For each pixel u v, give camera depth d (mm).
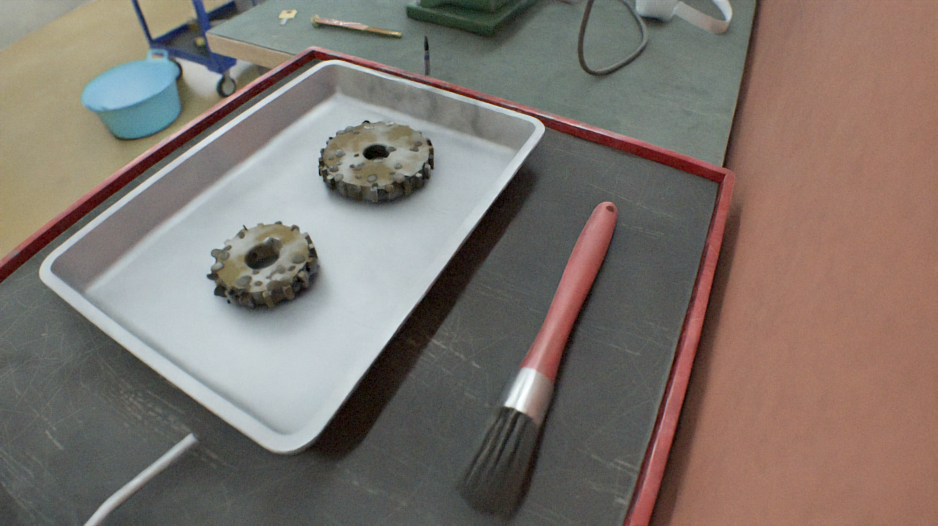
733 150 556
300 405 261
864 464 101
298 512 227
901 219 126
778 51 472
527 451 229
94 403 257
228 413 223
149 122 1807
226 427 253
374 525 224
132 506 222
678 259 341
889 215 134
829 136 219
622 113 558
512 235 353
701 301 305
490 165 404
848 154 186
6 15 2470
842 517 99
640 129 537
